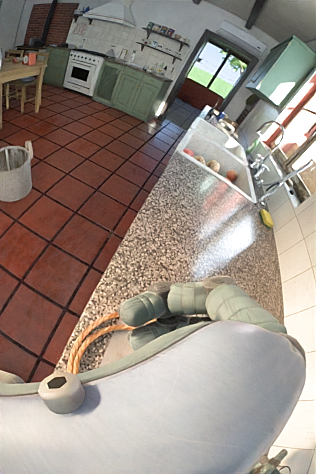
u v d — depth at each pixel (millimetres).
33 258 1138
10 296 943
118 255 426
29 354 820
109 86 2660
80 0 1525
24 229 1208
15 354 778
